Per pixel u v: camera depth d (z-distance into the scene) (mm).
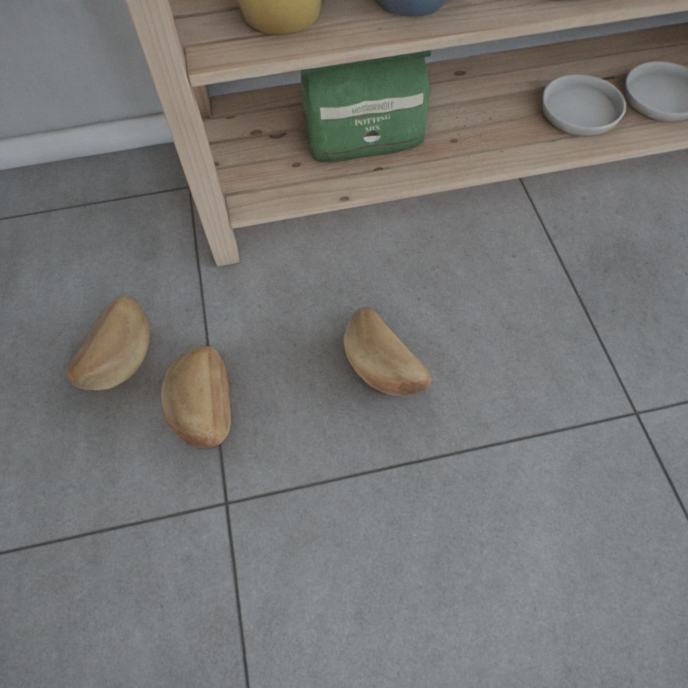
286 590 763
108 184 1118
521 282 993
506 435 861
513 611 746
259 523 805
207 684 712
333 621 744
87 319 971
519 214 1066
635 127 1028
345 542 791
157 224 1068
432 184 970
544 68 1110
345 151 974
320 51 730
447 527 798
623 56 1123
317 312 970
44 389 909
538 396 891
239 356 932
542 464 839
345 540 792
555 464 839
